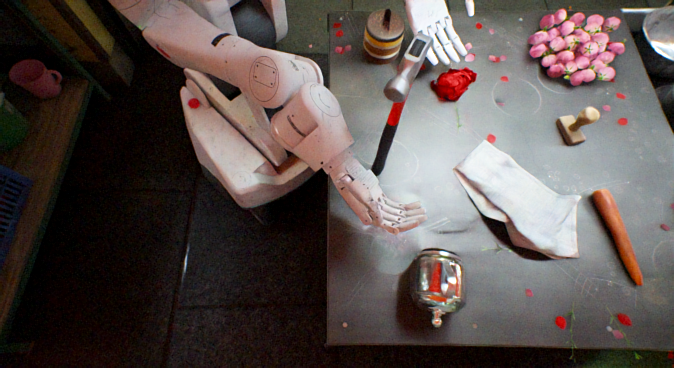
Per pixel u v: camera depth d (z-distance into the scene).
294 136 0.537
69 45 1.545
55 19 1.424
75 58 1.615
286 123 0.533
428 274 0.555
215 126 1.290
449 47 0.760
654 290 0.642
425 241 0.658
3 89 1.564
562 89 0.807
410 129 0.753
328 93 0.544
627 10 0.904
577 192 0.710
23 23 1.441
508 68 0.827
